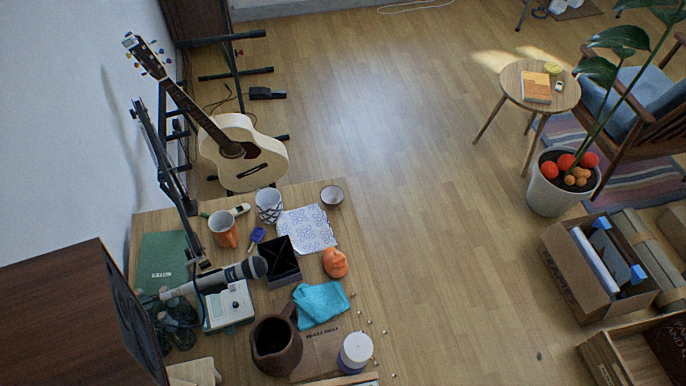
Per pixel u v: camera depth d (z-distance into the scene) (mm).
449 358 1858
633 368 1817
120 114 1532
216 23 2760
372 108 2738
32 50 987
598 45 1702
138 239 1330
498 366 1840
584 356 1835
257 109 2723
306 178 2412
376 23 3270
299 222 1366
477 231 2225
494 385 1796
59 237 958
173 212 1388
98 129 1302
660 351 1822
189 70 2935
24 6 984
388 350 1145
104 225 1217
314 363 1120
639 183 2408
